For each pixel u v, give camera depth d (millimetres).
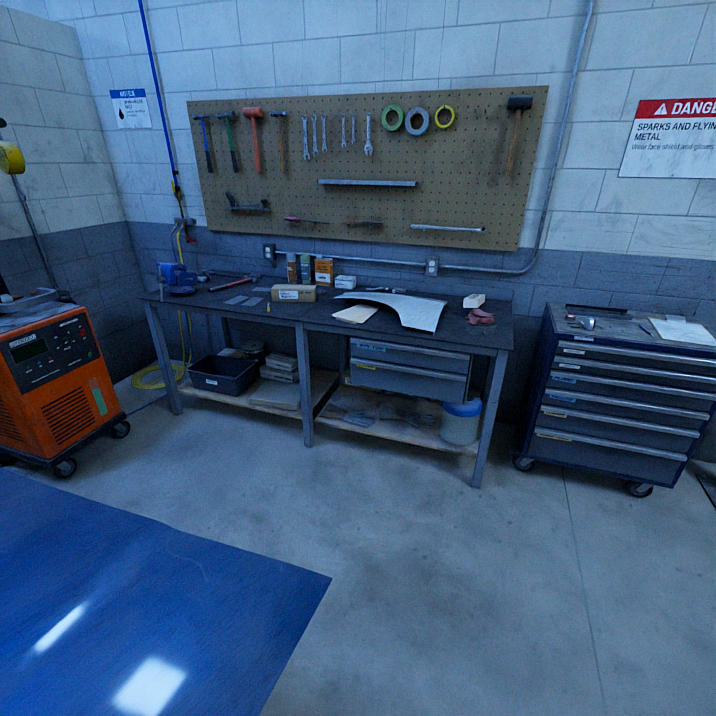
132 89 2534
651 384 1790
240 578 852
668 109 1752
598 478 2274
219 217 2722
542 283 2252
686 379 1714
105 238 2906
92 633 719
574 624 1560
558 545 1877
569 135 1910
